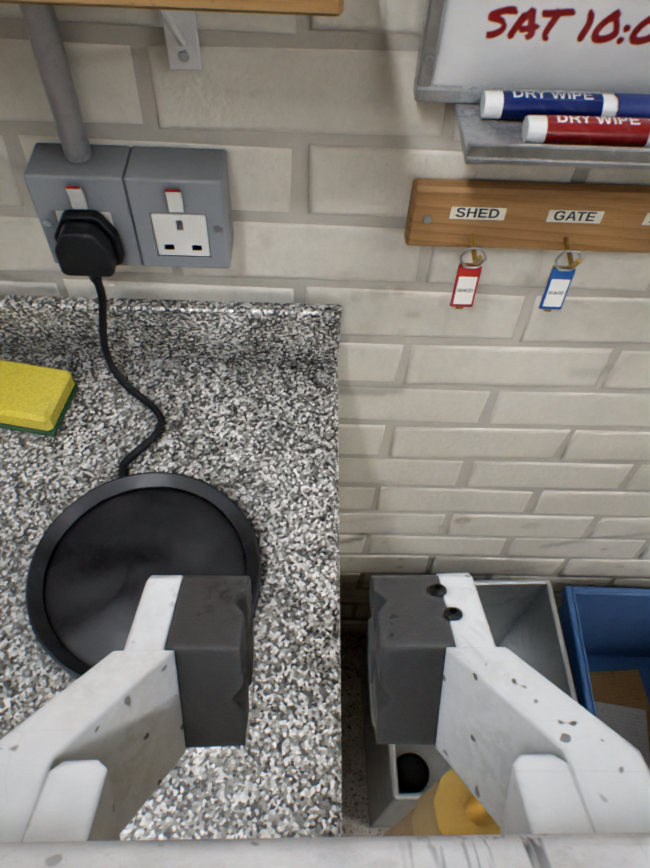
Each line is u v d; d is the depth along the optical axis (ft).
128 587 1.815
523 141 1.545
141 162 1.739
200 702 0.303
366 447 2.942
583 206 1.864
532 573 4.015
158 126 1.751
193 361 2.313
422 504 3.342
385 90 1.670
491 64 1.566
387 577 0.333
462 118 1.601
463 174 1.851
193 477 1.983
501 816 0.283
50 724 0.250
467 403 2.692
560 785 0.229
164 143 1.788
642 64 1.565
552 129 1.509
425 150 1.802
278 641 1.804
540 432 2.844
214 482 2.060
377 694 0.315
